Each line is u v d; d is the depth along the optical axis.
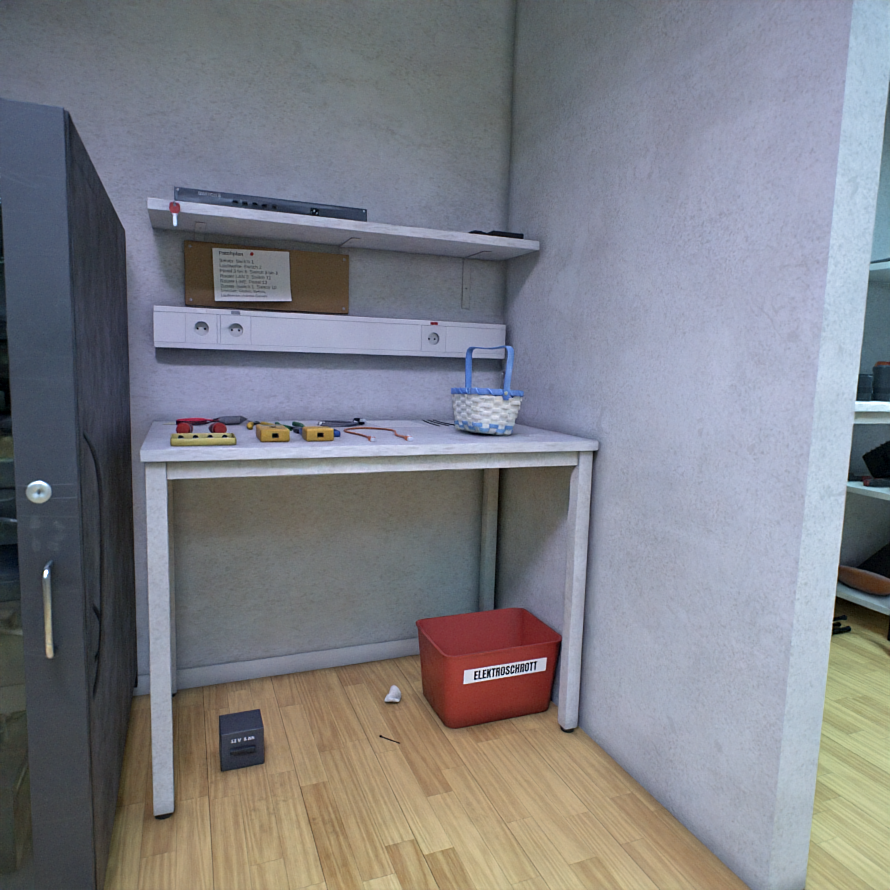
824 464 1.142
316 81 1.885
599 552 1.705
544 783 1.559
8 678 1.009
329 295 1.961
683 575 1.417
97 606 1.045
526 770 1.606
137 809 1.428
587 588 1.759
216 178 1.819
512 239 1.891
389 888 1.235
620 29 1.588
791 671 1.175
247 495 1.955
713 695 1.342
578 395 1.784
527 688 1.836
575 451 1.681
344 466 1.459
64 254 0.853
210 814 1.419
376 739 1.719
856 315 1.127
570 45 1.791
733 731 1.294
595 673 1.731
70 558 0.899
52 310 0.855
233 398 1.906
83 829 0.948
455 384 2.160
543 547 1.973
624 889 1.249
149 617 1.338
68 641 0.910
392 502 2.128
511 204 2.127
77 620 0.911
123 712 1.420
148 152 1.749
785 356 1.167
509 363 1.660
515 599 2.147
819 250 1.102
